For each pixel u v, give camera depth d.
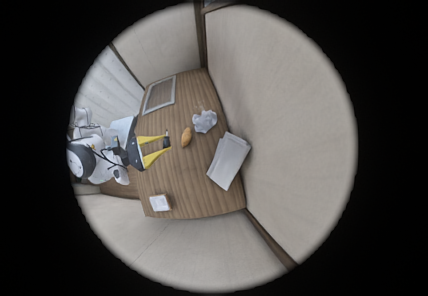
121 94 0.564
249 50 0.119
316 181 0.064
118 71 0.311
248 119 0.259
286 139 0.126
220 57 0.291
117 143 0.152
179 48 0.436
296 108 0.087
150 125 0.512
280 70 0.083
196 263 0.130
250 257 0.126
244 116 0.281
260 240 0.191
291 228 0.092
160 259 0.119
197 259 0.151
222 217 0.464
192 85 0.587
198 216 0.385
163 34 0.252
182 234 0.316
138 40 0.193
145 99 0.578
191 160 0.457
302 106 0.075
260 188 0.254
